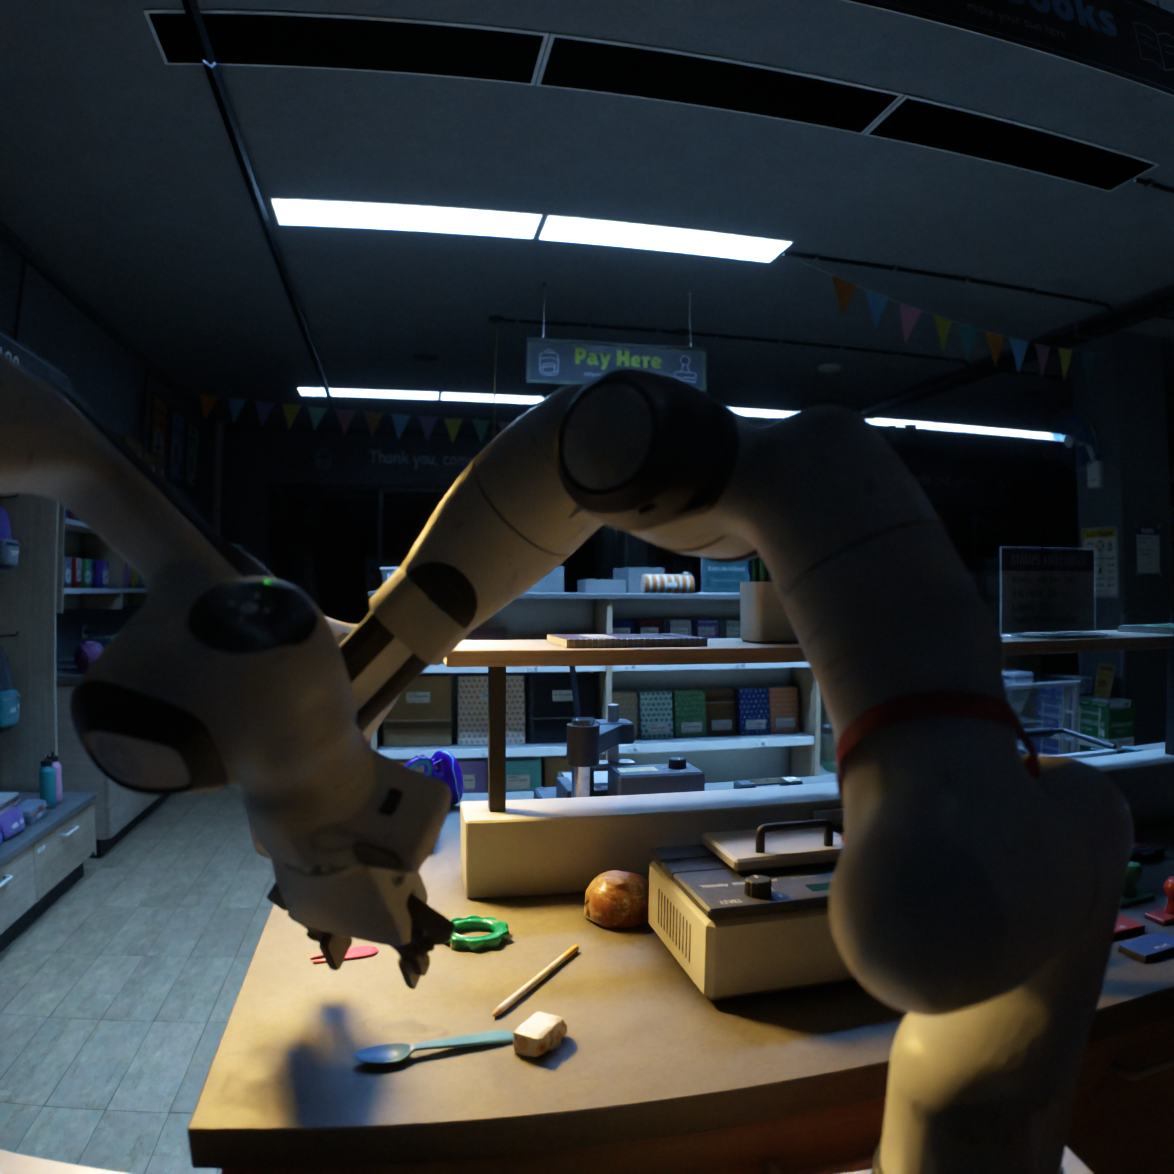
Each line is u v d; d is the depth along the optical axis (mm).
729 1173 712
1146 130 2667
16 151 2872
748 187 3417
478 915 1124
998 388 6703
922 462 10062
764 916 873
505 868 1196
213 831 4459
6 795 3279
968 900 348
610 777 1537
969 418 7942
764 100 2729
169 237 3828
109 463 513
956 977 347
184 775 478
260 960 943
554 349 4606
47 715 3578
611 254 4191
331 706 487
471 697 3105
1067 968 426
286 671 457
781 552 511
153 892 3462
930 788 396
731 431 516
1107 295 4394
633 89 2691
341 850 520
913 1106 422
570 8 2275
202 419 7761
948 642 445
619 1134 672
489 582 662
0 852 2675
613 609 3348
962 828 371
